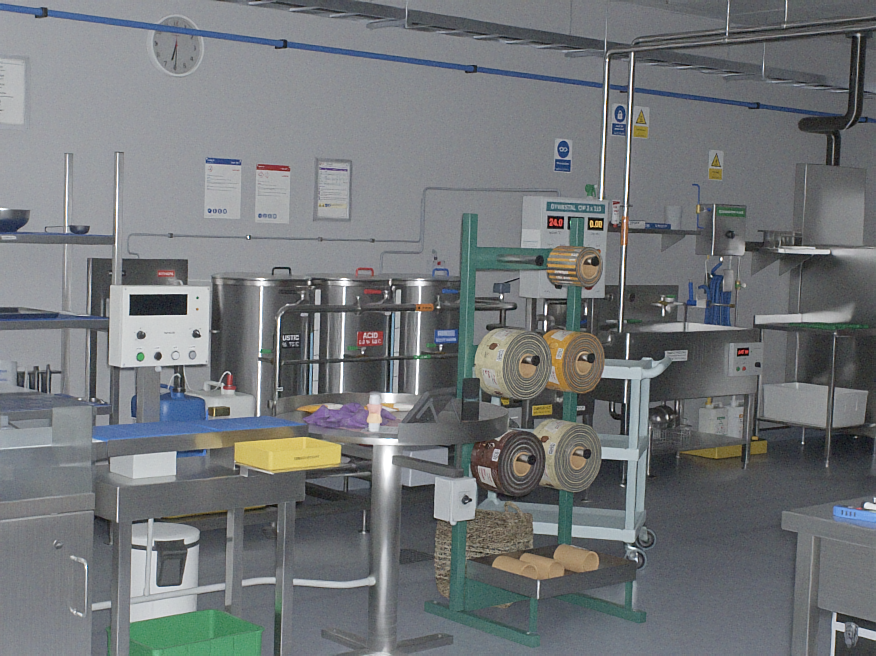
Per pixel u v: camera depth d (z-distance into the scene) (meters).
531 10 8.630
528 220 7.552
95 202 6.884
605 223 7.795
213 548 6.479
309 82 7.630
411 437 4.504
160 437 4.178
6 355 6.653
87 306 6.768
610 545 6.827
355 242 7.907
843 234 10.704
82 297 6.878
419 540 6.790
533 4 8.637
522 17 8.587
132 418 6.493
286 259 7.620
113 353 4.393
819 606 3.056
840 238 10.683
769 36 7.106
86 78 6.807
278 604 4.505
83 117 6.812
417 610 5.555
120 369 7.037
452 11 8.232
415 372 7.547
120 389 7.045
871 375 9.985
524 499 7.911
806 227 10.400
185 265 7.056
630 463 6.293
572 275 5.446
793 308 10.449
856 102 9.935
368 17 7.635
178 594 4.634
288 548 4.488
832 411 9.637
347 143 7.822
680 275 9.700
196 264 7.269
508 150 8.595
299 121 7.608
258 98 7.433
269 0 7.104
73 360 6.872
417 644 5.012
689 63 9.066
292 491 4.457
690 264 9.758
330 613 5.470
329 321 7.206
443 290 7.410
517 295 8.733
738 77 9.646
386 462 4.853
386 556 4.875
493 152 8.518
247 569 6.112
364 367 7.252
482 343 5.345
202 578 5.934
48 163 6.716
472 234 5.317
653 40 7.921
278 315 6.626
